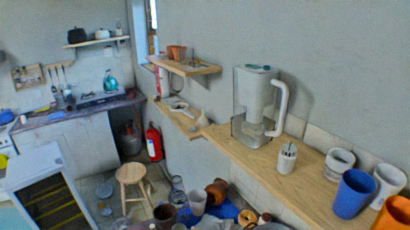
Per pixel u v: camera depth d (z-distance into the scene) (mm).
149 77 2027
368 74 352
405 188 302
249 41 670
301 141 572
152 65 2215
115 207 1931
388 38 291
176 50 970
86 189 2156
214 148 1110
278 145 560
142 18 2178
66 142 2036
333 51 415
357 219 299
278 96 618
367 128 378
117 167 2526
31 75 2042
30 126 1758
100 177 2362
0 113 1755
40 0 1788
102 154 2307
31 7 1764
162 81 1356
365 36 334
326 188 388
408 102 283
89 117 2081
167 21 1270
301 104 544
